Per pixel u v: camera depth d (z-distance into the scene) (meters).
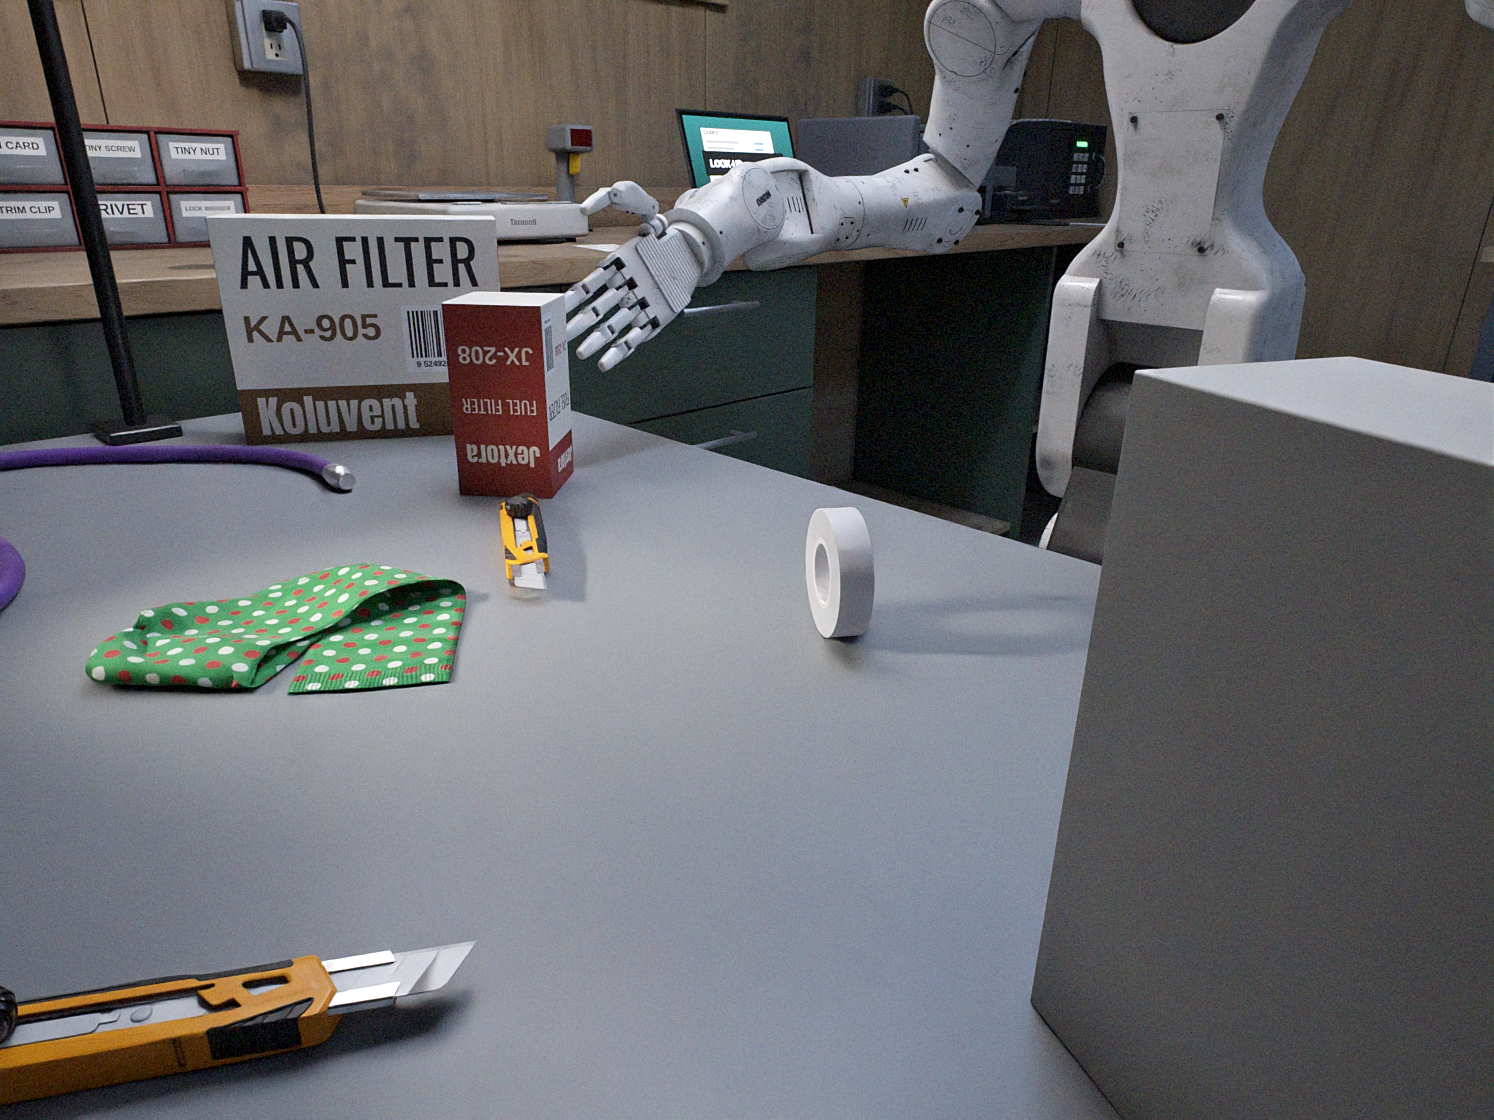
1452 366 2.513
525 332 0.719
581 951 0.323
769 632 0.550
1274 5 0.763
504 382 0.734
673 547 0.672
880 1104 0.272
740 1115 0.268
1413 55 2.411
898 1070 0.282
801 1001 0.305
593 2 1.952
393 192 1.557
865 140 2.206
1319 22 0.795
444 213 1.442
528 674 0.500
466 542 0.675
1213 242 0.858
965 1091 0.276
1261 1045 0.219
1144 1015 0.255
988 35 0.948
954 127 1.090
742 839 0.379
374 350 0.899
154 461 0.845
